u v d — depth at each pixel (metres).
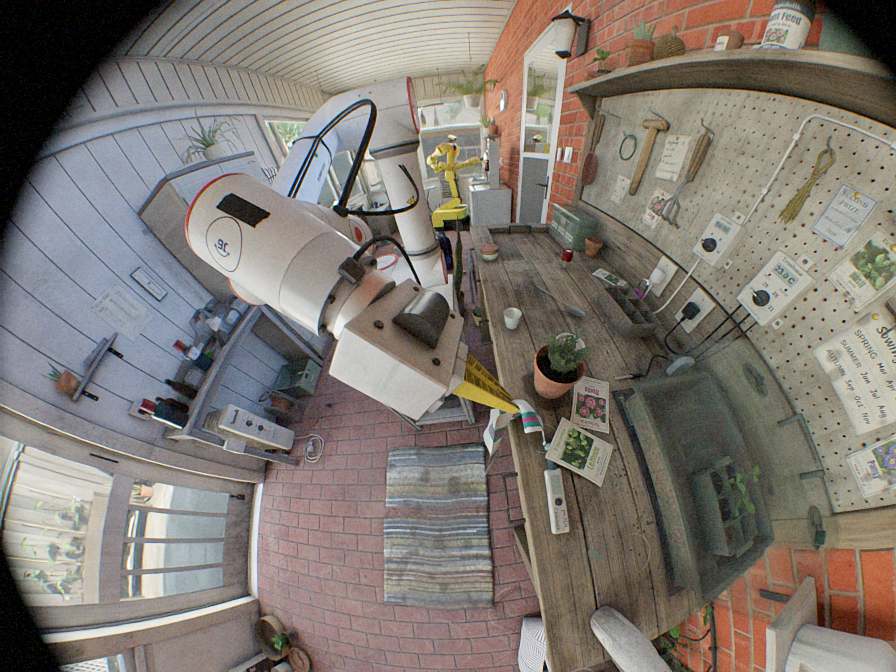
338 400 1.361
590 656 0.157
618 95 0.252
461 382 0.160
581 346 0.426
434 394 0.127
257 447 0.980
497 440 0.240
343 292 0.105
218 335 0.608
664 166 0.286
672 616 0.168
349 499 1.021
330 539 0.889
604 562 0.234
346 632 0.609
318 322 0.104
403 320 0.119
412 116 0.180
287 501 0.970
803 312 0.133
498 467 1.135
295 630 0.541
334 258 0.092
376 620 0.677
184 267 0.430
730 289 0.269
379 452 1.177
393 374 0.114
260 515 0.890
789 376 0.177
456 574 0.841
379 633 0.638
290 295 0.088
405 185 0.304
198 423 0.472
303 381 1.290
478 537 0.939
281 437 1.010
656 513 0.259
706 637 0.231
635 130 0.291
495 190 1.642
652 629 0.164
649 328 0.424
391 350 0.106
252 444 0.919
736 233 0.196
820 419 0.120
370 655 0.555
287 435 1.066
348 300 0.106
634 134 0.303
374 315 0.110
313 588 0.717
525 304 0.511
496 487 1.080
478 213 1.861
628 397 0.369
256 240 0.063
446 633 0.672
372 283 0.113
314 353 1.477
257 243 0.064
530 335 0.457
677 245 0.367
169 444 0.403
